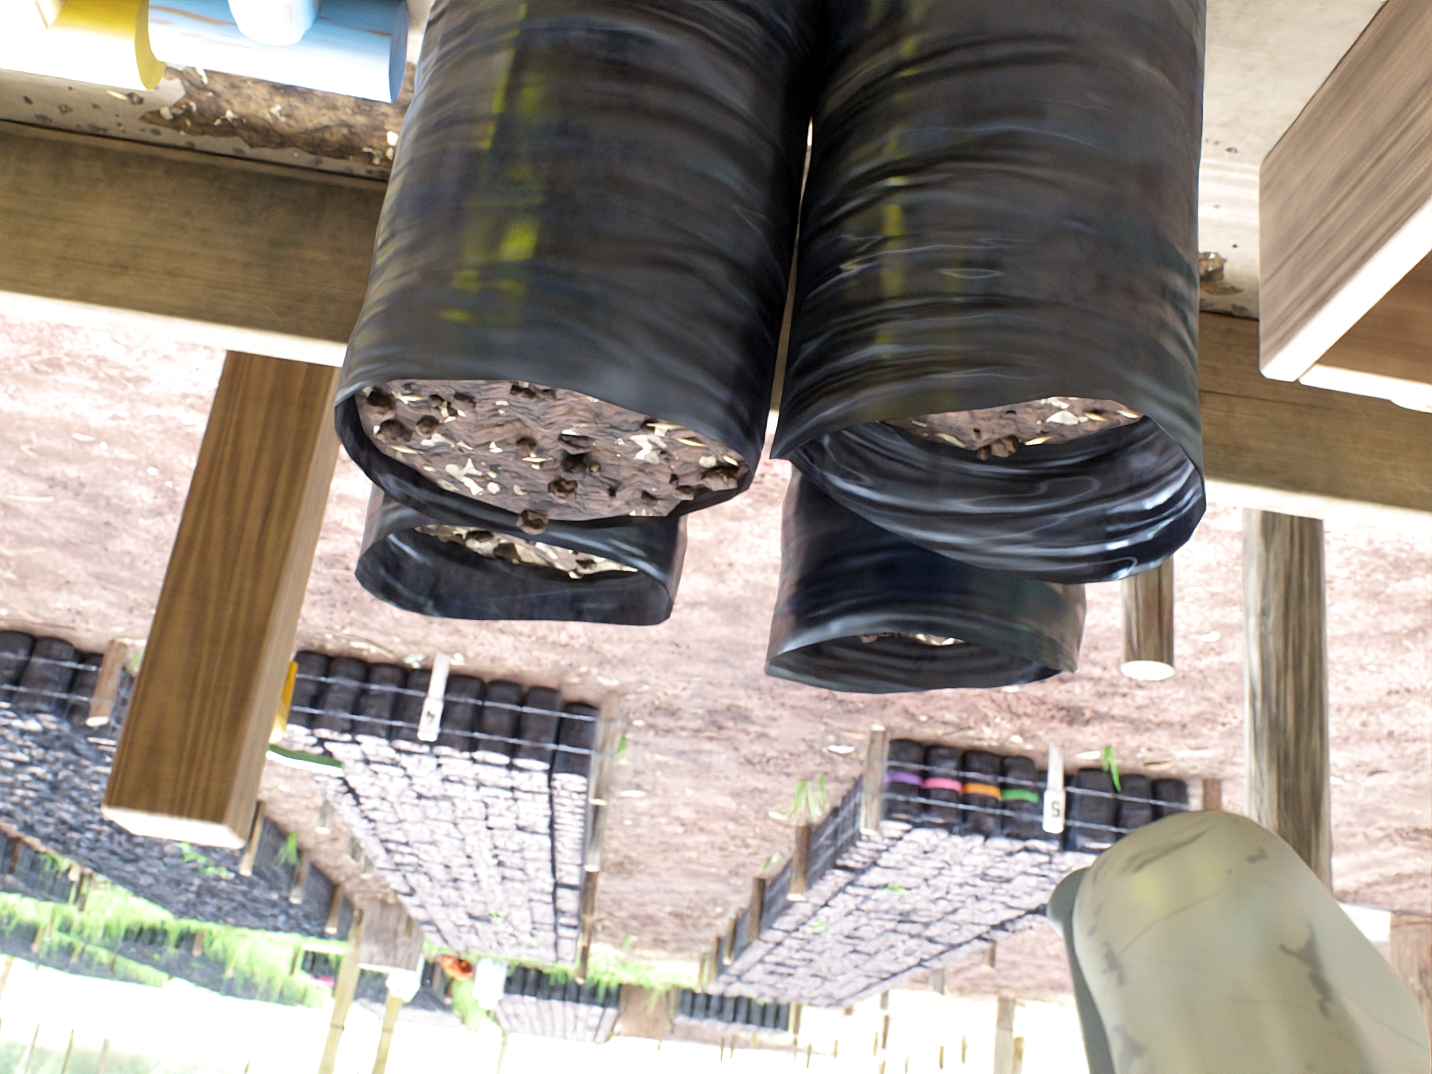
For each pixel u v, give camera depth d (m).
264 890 6.368
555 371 0.267
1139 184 0.286
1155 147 0.292
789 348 0.305
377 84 0.453
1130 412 0.320
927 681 0.455
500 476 0.328
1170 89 0.300
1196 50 0.314
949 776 3.482
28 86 0.528
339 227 0.541
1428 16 0.383
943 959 5.550
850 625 0.380
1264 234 0.466
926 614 0.374
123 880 6.701
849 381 0.276
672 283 0.278
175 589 1.022
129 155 0.544
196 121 0.530
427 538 0.430
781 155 0.310
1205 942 0.072
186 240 0.534
